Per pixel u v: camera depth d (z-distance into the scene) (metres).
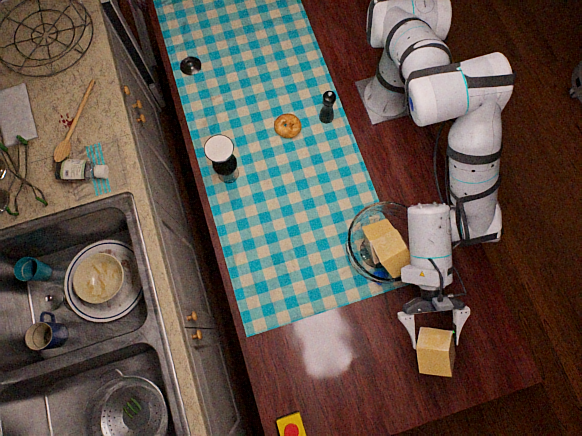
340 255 1.322
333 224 1.348
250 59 1.509
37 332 1.269
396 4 1.050
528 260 2.100
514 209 2.169
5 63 1.336
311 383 1.224
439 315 1.273
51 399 1.263
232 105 1.461
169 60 1.510
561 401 1.928
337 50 1.519
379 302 1.284
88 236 1.357
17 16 1.397
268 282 1.300
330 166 1.401
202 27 1.546
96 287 1.334
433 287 1.007
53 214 1.213
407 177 1.390
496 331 1.261
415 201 1.369
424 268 0.991
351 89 1.477
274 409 1.206
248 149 1.417
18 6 1.408
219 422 1.382
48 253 1.377
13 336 1.218
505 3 2.505
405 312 1.032
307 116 1.449
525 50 2.419
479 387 1.220
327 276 1.304
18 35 1.378
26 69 1.344
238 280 1.302
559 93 2.346
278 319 1.271
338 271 1.308
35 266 1.348
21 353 1.227
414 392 1.217
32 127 1.282
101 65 1.347
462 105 0.791
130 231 1.201
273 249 1.327
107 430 1.211
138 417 1.235
